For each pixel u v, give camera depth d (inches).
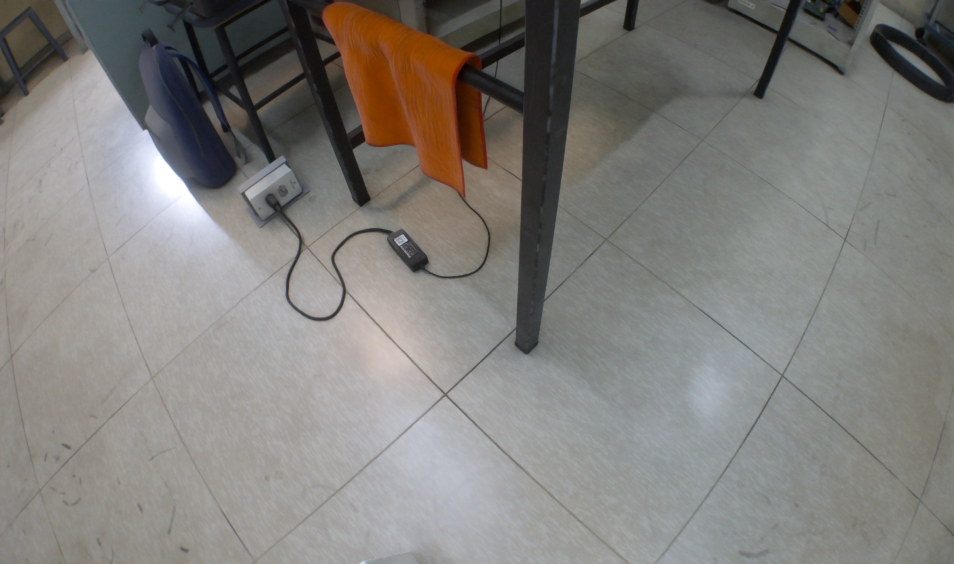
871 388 27.18
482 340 31.89
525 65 12.96
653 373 29.79
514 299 33.46
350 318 33.32
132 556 23.38
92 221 41.45
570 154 41.11
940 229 34.71
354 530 25.32
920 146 41.98
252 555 24.24
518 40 40.09
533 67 12.77
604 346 31.11
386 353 31.71
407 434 28.59
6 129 61.08
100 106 55.99
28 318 34.84
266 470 27.39
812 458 25.25
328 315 33.54
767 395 28.11
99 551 23.20
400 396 30.00
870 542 21.09
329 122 30.83
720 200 37.55
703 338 30.86
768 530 23.20
